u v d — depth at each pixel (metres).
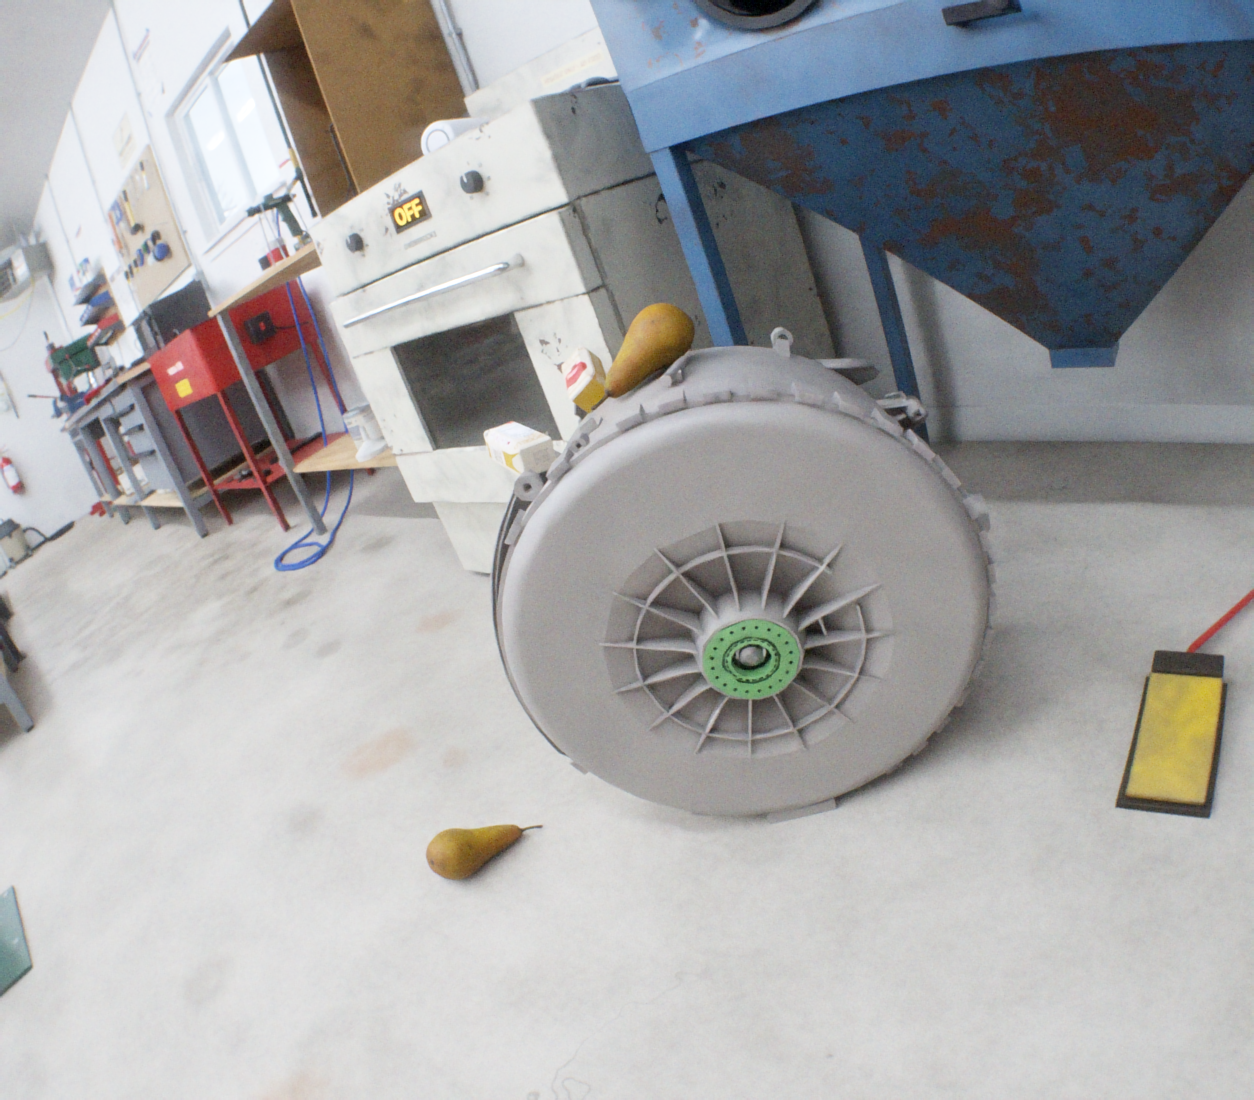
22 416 6.128
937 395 1.664
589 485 0.726
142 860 1.213
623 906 0.878
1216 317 1.169
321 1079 0.717
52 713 2.072
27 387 6.142
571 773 1.136
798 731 0.853
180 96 2.881
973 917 0.699
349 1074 0.721
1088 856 0.700
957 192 0.850
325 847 1.131
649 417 0.716
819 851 0.860
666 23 0.833
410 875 1.027
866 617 0.784
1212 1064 0.428
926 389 1.673
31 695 2.322
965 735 0.936
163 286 3.914
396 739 1.359
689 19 0.813
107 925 1.051
